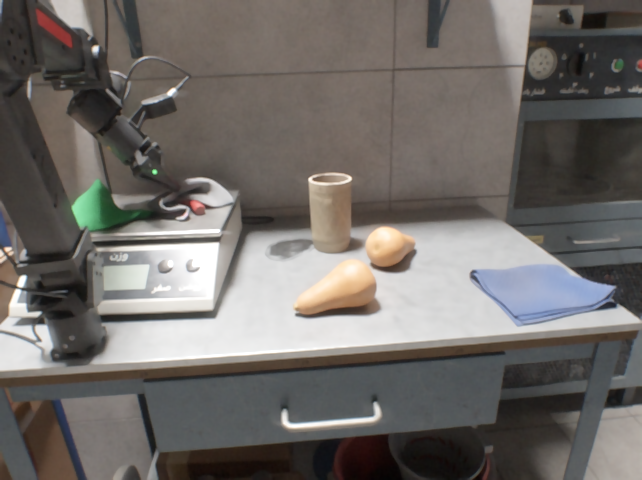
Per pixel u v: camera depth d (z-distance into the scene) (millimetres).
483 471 871
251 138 969
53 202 482
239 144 971
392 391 592
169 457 1031
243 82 925
